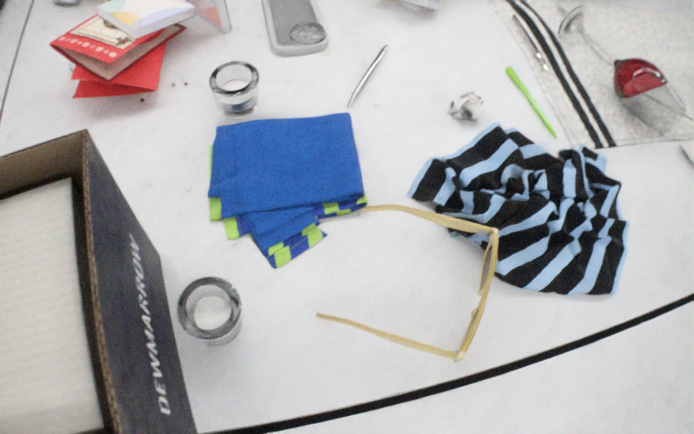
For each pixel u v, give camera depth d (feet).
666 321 1.720
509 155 1.957
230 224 1.787
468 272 1.774
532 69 2.282
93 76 1.854
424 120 2.080
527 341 1.665
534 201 1.739
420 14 2.416
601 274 1.774
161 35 2.147
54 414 0.865
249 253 1.758
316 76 2.158
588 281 1.734
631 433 1.511
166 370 1.302
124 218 1.291
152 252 1.590
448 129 2.067
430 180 1.934
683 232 1.923
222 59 2.183
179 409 1.309
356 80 2.161
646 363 1.637
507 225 1.763
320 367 1.591
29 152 1.049
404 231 1.834
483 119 2.109
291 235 1.771
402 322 1.677
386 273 1.755
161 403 1.133
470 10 2.472
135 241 1.367
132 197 1.831
